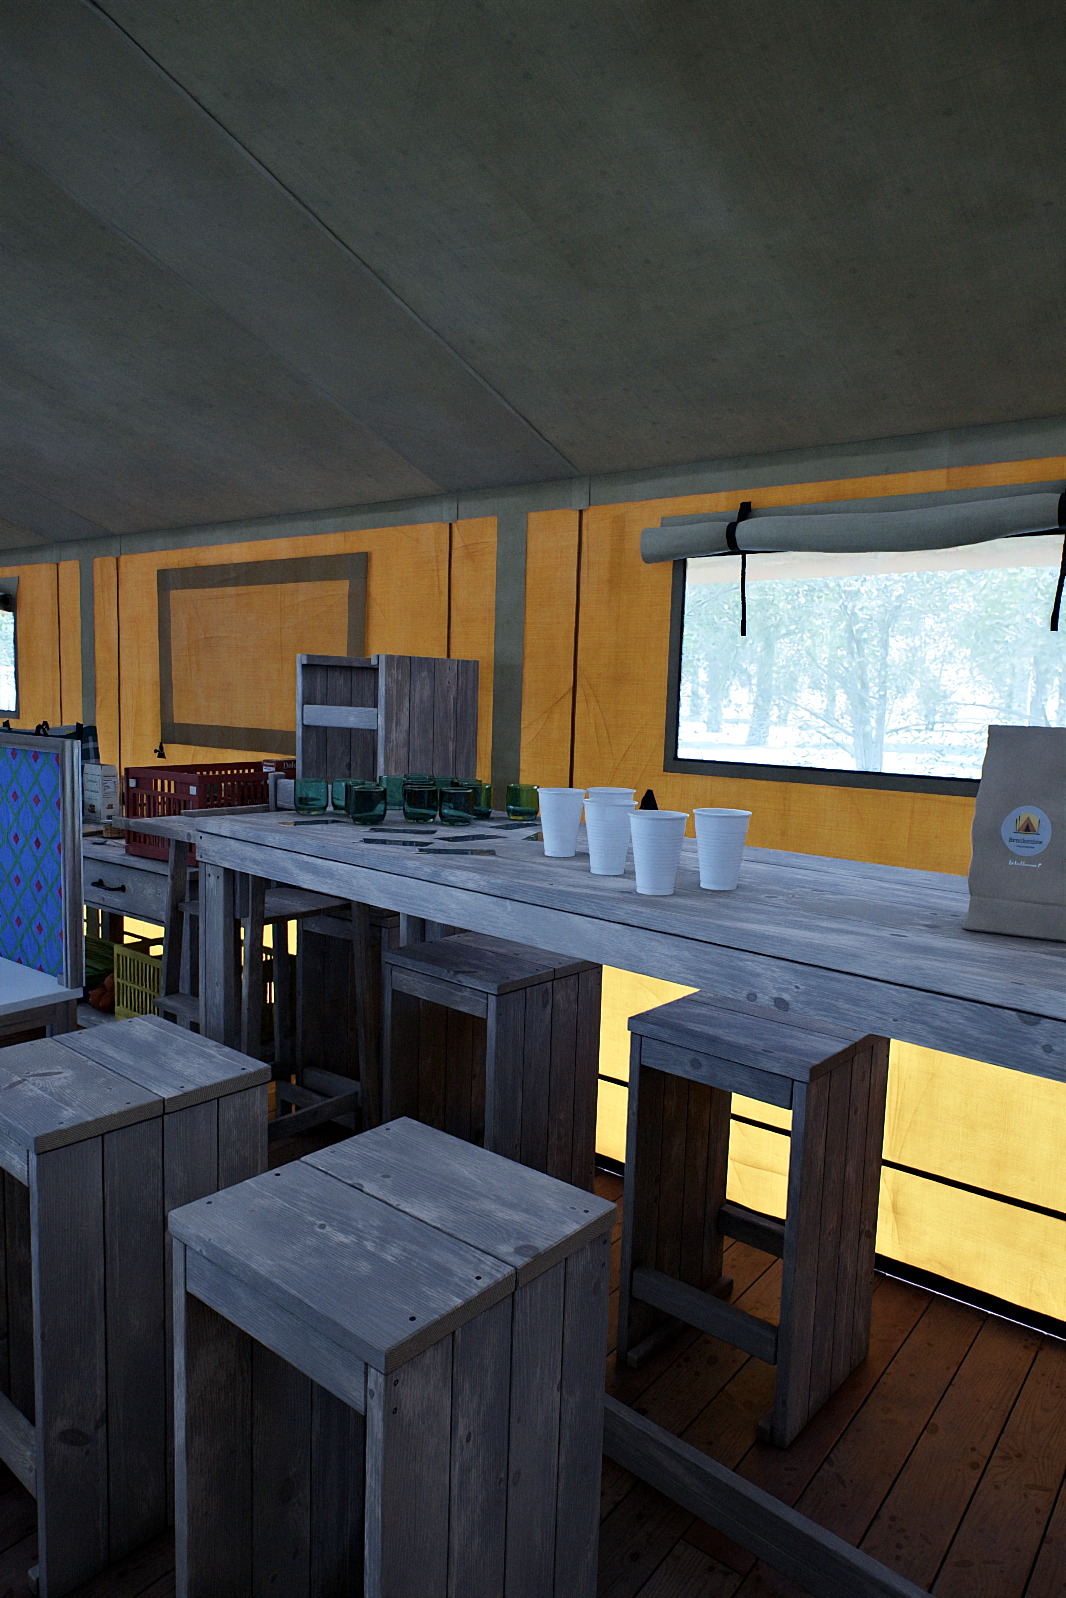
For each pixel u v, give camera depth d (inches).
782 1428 75.28
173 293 96.91
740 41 57.24
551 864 72.22
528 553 119.31
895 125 60.36
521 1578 48.60
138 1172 62.54
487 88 64.52
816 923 55.58
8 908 98.91
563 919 62.15
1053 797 53.20
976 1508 70.56
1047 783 53.49
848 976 49.76
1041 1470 74.29
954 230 67.13
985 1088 92.23
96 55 70.65
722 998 87.74
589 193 71.05
